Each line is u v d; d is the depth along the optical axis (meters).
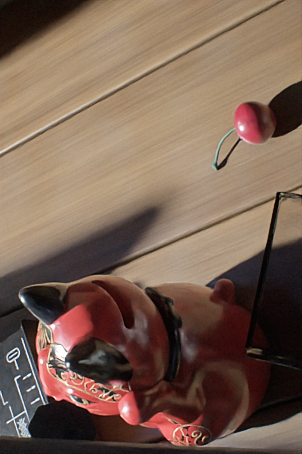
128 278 0.599
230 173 0.566
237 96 0.571
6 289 0.661
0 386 0.590
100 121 0.633
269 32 0.565
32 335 0.586
